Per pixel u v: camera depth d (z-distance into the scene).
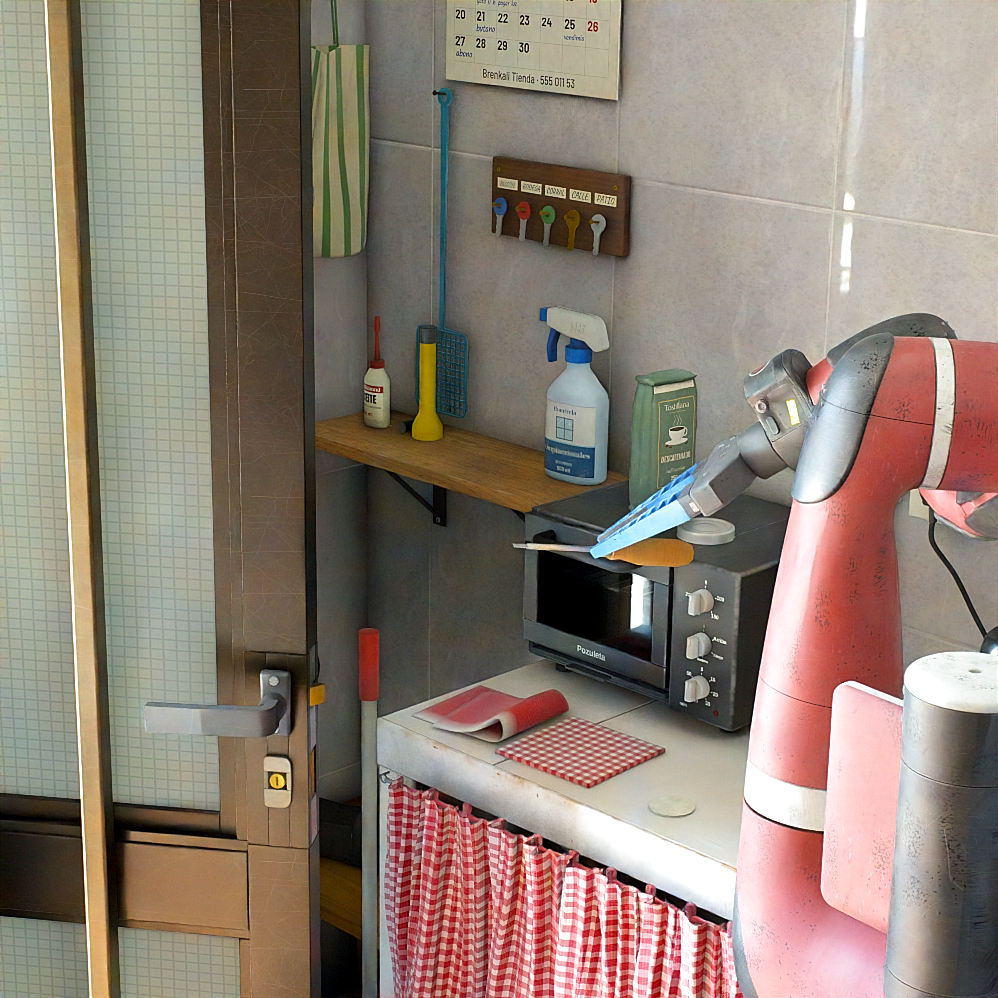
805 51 2.404
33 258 2.064
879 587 1.452
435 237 2.892
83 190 1.996
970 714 1.256
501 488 2.659
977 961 1.303
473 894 2.283
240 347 2.033
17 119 2.026
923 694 1.271
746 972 1.528
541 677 2.514
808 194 2.440
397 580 3.091
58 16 1.936
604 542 1.998
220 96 1.970
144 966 2.272
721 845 2.097
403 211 2.927
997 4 2.222
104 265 2.055
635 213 2.631
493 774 2.269
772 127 2.457
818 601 1.452
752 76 2.463
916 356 1.429
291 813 2.167
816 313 2.465
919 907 1.305
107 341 2.076
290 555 2.086
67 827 2.215
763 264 2.506
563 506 2.489
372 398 2.911
